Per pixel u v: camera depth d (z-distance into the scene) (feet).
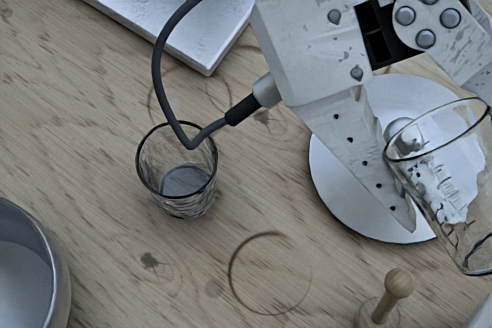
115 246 1.639
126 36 1.769
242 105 1.125
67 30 1.778
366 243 1.622
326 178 1.630
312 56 1.035
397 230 1.596
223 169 1.676
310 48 1.032
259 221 1.643
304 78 1.045
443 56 0.999
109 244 1.640
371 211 1.601
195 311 1.597
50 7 1.796
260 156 1.681
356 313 1.584
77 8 1.793
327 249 1.622
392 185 1.108
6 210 1.557
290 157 1.678
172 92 1.728
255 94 1.109
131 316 1.598
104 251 1.637
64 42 1.770
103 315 1.601
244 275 1.613
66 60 1.758
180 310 1.598
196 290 1.608
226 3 1.736
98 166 1.688
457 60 0.998
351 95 1.065
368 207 1.602
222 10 1.732
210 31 1.719
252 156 1.682
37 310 1.595
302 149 1.682
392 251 1.616
